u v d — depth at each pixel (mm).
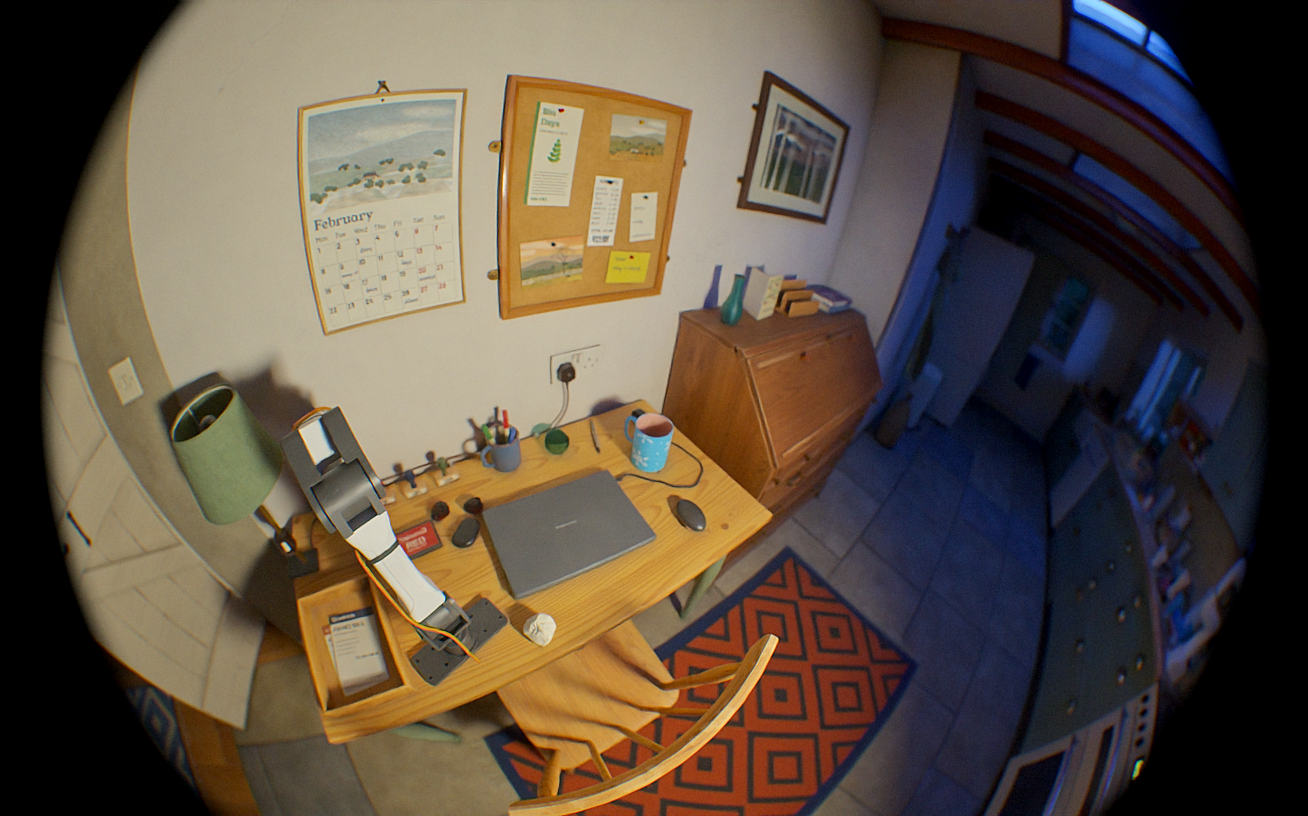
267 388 447
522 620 567
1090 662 481
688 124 723
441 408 762
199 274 256
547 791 283
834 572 1520
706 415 1132
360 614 463
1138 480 910
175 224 175
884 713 914
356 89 315
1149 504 654
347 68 279
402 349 632
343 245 449
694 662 1129
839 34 783
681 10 532
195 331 284
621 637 815
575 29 465
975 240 2120
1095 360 2130
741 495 914
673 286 1028
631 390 1161
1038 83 565
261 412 451
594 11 454
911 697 956
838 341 1269
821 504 1885
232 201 256
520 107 510
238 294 337
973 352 2400
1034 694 729
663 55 594
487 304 712
